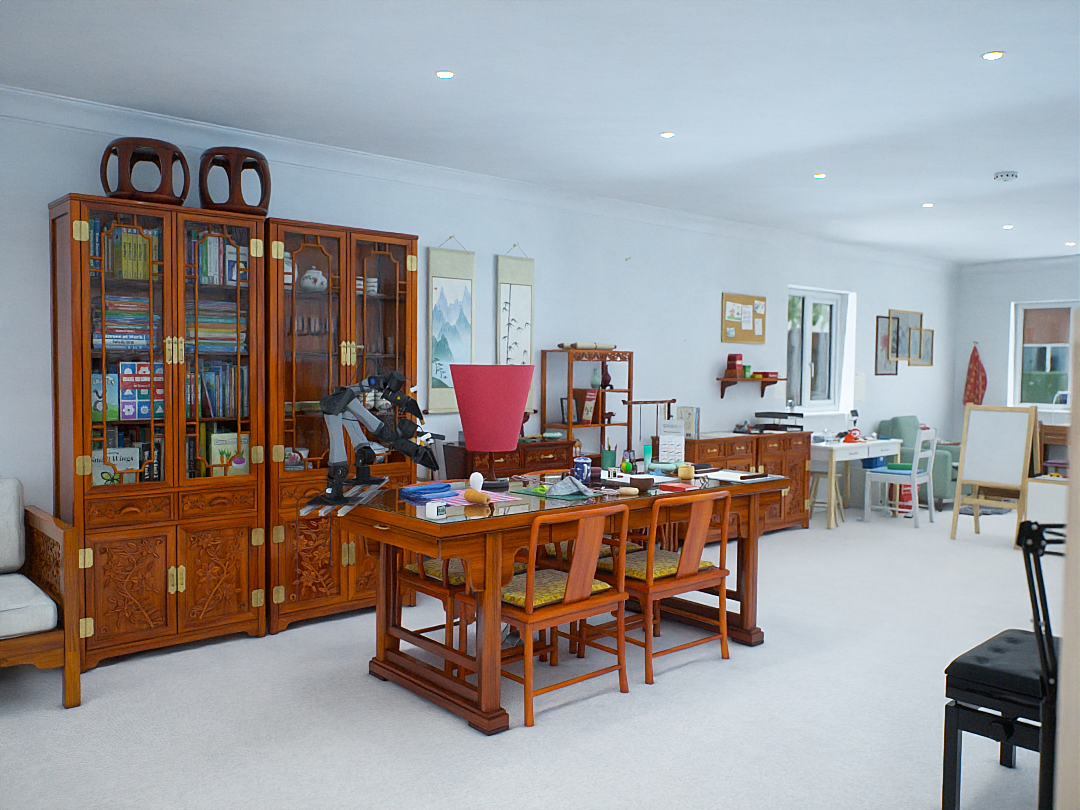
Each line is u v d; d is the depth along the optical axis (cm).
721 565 424.9
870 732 342.4
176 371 418.3
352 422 408.0
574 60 351.9
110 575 403.0
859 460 913.0
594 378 626.7
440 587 387.0
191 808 278.7
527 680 345.0
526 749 324.0
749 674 405.4
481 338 586.0
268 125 454.1
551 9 301.6
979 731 271.1
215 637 450.9
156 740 328.2
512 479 444.3
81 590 395.0
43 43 339.4
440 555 323.4
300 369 499.0
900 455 892.4
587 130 457.0
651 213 681.4
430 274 554.9
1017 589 567.2
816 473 798.1
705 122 439.5
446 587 385.6
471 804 283.1
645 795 290.3
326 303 507.9
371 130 461.7
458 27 318.6
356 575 487.3
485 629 336.8
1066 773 105.4
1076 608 104.2
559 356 632.5
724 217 720.1
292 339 457.0
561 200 622.5
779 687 389.4
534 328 616.0
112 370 420.0
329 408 343.9
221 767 307.0
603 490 409.4
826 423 868.6
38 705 360.0
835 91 387.8
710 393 747.3
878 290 924.1
